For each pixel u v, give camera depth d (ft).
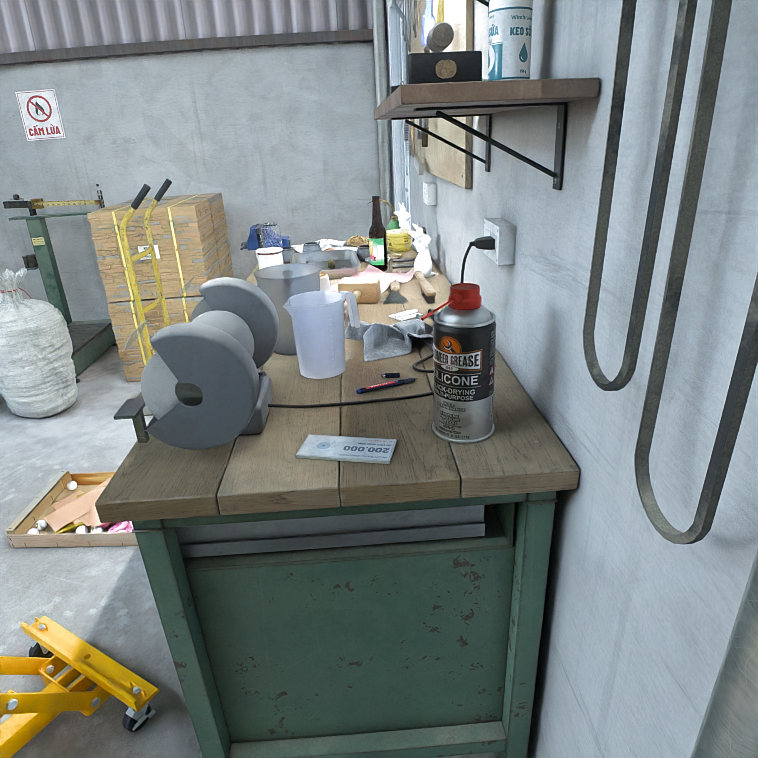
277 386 3.670
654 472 1.954
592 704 2.652
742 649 1.048
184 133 11.968
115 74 11.426
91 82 11.456
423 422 3.122
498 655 3.457
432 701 3.599
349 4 11.217
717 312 1.546
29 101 11.513
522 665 3.294
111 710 4.556
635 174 1.942
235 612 3.191
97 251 9.945
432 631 3.338
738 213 1.428
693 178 1.395
